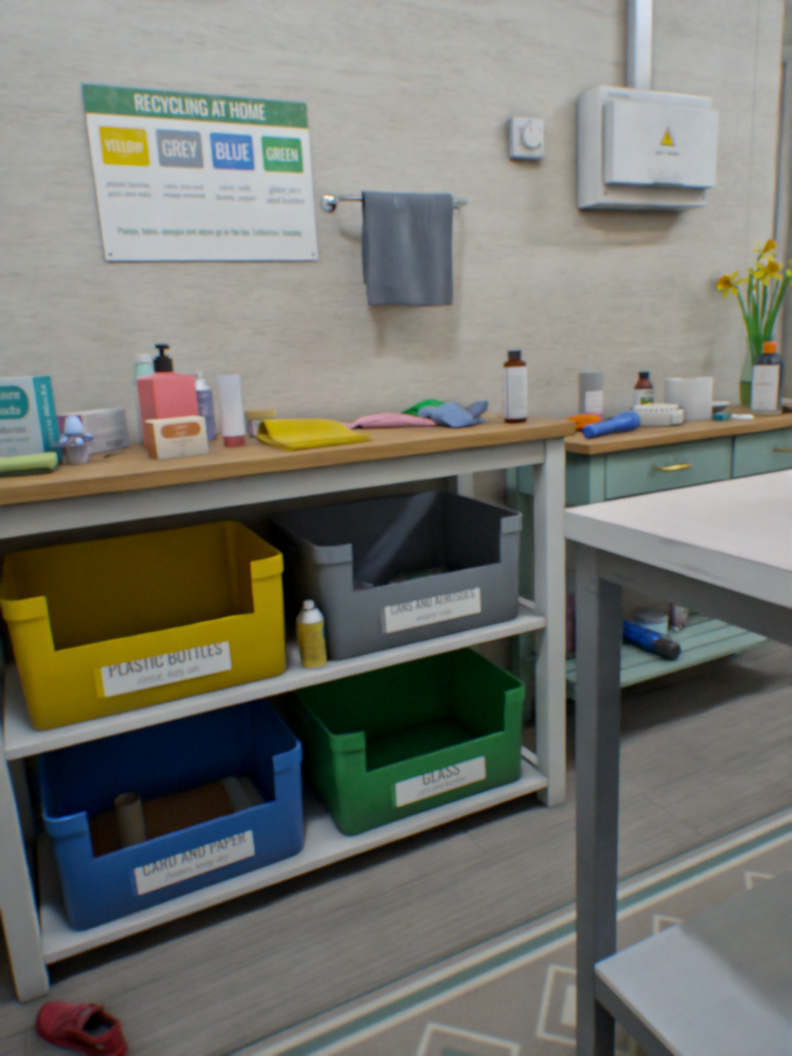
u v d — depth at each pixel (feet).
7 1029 3.826
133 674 3.990
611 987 2.999
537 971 3.980
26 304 4.552
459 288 5.789
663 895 4.465
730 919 3.275
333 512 5.500
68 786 4.999
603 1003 3.065
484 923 4.348
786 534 2.293
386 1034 3.664
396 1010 3.793
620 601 2.777
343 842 4.759
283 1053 3.595
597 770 2.886
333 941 4.277
